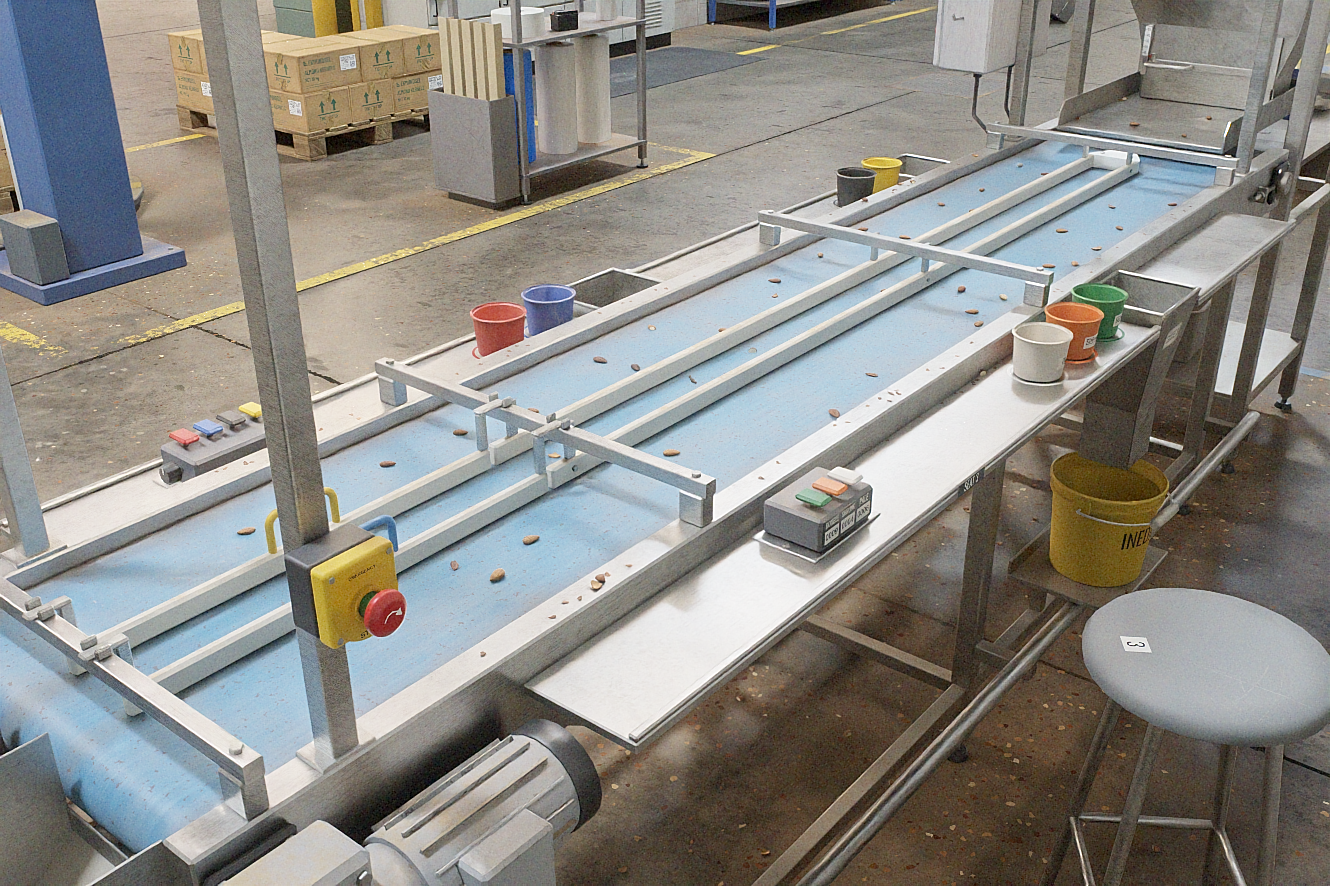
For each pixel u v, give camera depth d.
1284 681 1.713
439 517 1.613
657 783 2.469
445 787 1.213
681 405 1.842
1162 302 2.371
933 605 3.005
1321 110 6.741
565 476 1.680
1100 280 2.358
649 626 1.429
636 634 1.416
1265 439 3.765
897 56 9.326
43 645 1.374
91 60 4.760
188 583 1.481
